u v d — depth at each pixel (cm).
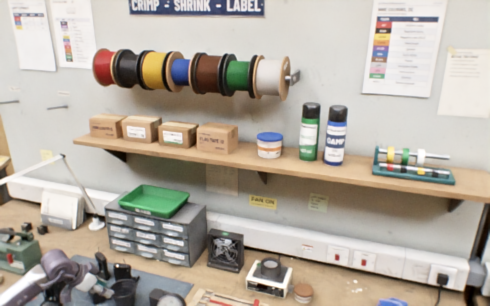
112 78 142.4
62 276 103.7
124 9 148.3
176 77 134.3
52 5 158.6
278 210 157.0
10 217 187.7
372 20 120.4
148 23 147.0
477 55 114.4
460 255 138.0
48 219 179.8
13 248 146.3
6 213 191.3
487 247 133.7
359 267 145.4
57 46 165.1
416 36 117.8
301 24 128.3
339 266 153.2
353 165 128.3
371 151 135.5
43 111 181.5
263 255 159.8
